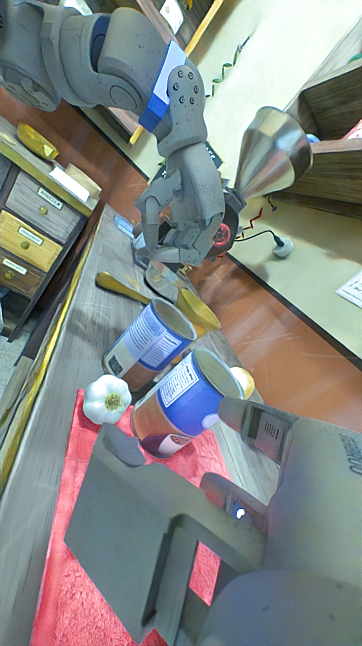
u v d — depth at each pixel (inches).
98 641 4.99
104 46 7.44
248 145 21.20
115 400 8.65
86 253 21.60
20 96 10.15
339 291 25.32
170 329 9.82
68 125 42.41
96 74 8.02
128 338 10.85
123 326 16.17
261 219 43.39
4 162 30.88
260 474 14.58
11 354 46.24
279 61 42.77
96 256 22.46
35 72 9.14
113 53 7.26
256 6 38.22
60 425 8.02
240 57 41.47
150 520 2.18
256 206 46.86
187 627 2.03
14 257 38.41
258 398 25.44
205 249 10.35
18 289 41.38
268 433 4.69
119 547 2.26
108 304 16.99
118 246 30.98
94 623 5.14
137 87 7.90
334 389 21.54
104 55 7.40
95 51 8.20
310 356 24.64
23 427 7.29
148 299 21.44
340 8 40.19
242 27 39.33
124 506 2.38
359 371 20.72
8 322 46.99
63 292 37.83
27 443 6.93
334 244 28.84
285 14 39.38
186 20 37.33
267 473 15.26
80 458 7.52
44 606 4.83
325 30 41.48
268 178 21.71
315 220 33.07
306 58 43.23
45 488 6.44
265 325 31.11
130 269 27.17
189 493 2.61
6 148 29.49
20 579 4.97
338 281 26.18
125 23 7.07
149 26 7.18
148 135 45.50
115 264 24.70
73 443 7.72
